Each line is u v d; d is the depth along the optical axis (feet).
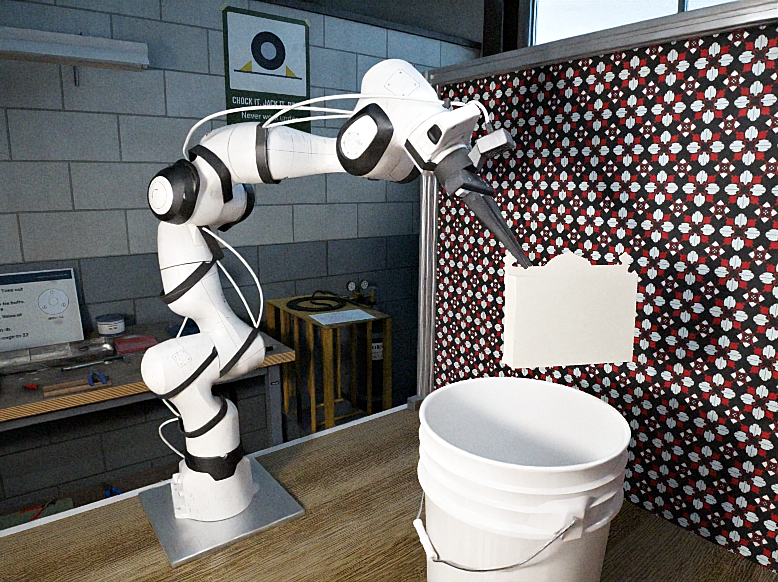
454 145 2.381
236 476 3.546
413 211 10.501
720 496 3.224
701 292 3.185
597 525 2.127
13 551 3.142
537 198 4.084
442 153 2.378
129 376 5.571
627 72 3.380
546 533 2.068
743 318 3.009
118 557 3.135
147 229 7.555
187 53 7.459
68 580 2.927
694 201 3.153
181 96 7.517
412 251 10.663
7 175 6.414
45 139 6.597
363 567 3.105
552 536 2.067
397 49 9.615
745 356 3.024
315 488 3.928
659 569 3.067
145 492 3.757
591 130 3.643
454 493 2.237
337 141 2.584
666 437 3.472
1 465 6.891
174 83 7.427
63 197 6.837
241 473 3.604
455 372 5.096
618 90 3.447
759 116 2.812
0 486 6.920
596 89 3.571
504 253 4.421
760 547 3.058
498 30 10.391
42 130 6.559
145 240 7.564
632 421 3.661
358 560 3.165
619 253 3.593
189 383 3.192
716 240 3.079
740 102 2.878
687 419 3.344
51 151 6.661
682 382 3.345
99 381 5.414
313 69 8.686
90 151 6.937
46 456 7.221
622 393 3.699
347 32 8.941
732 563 3.096
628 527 3.467
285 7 8.208
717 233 3.070
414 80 2.421
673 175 3.234
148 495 3.721
